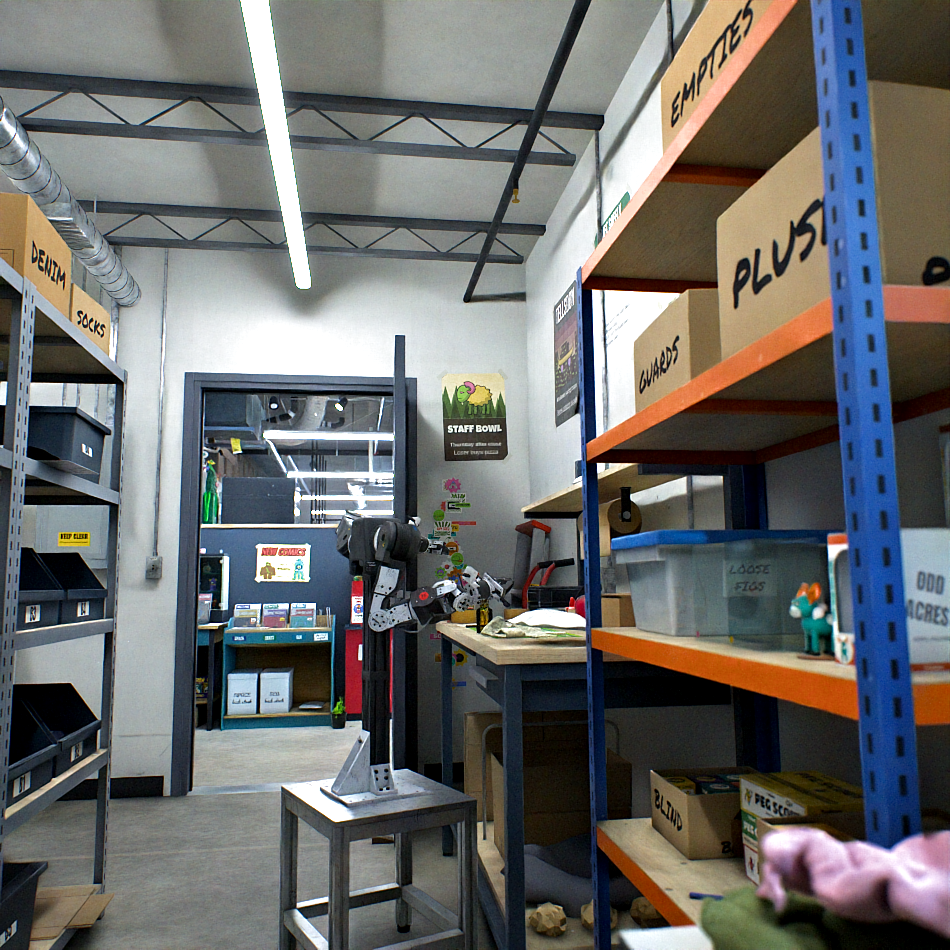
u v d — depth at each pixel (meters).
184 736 4.293
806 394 1.417
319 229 4.404
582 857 2.396
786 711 1.902
